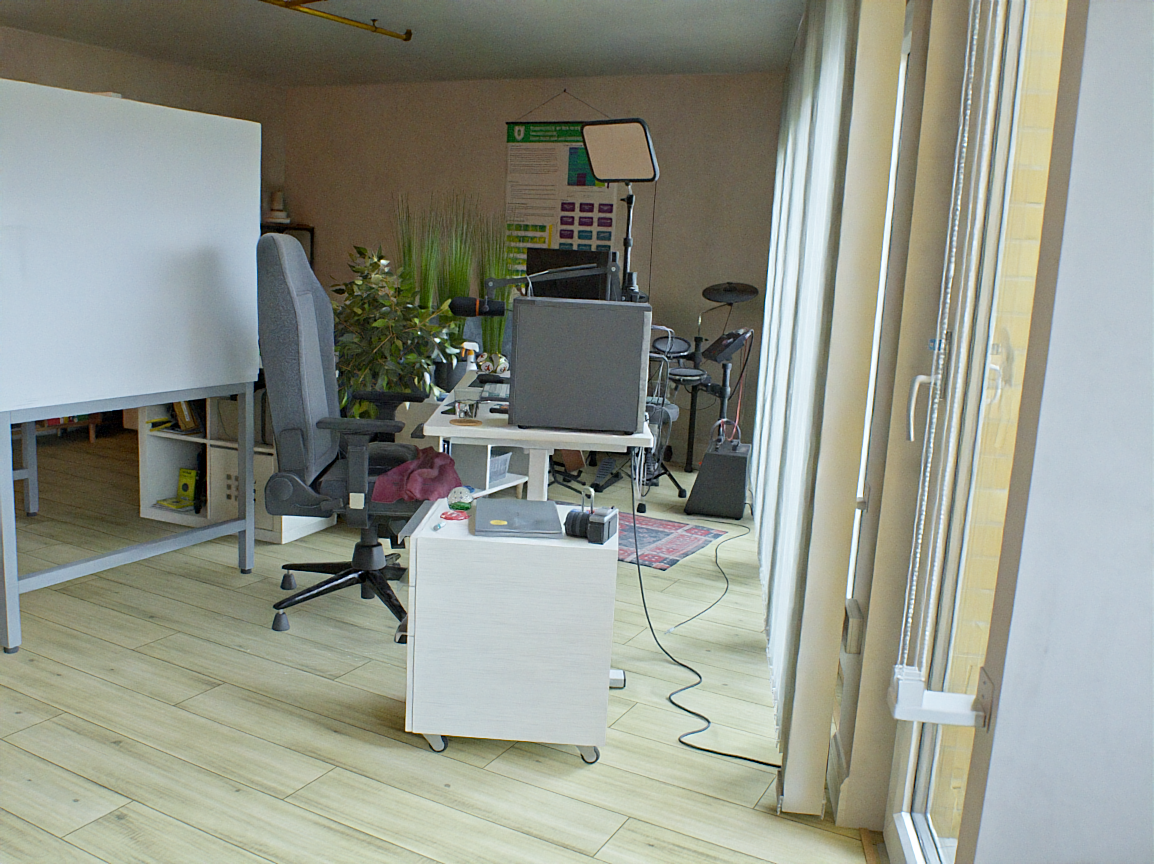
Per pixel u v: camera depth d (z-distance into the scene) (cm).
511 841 221.8
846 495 220.1
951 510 203.9
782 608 298.4
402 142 719.5
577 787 246.3
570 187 662.3
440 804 235.0
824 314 242.0
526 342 281.9
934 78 205.1
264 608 352.7
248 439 378.5
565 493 547.6
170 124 326.0
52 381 300.4
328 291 768.0
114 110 306.7
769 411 449.2
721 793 247.1
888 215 308.1
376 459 339.4
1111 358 112.3
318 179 758.9
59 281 298.1
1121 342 111.7
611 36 521.6
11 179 280.1
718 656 333.7
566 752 263.5
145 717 267.6
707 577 416.5
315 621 343.7
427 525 255.5
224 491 433.5
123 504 474.1
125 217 315.7
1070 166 112.1
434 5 473.8
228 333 360.7
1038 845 122.7
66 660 299.4
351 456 318.3
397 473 337.4
